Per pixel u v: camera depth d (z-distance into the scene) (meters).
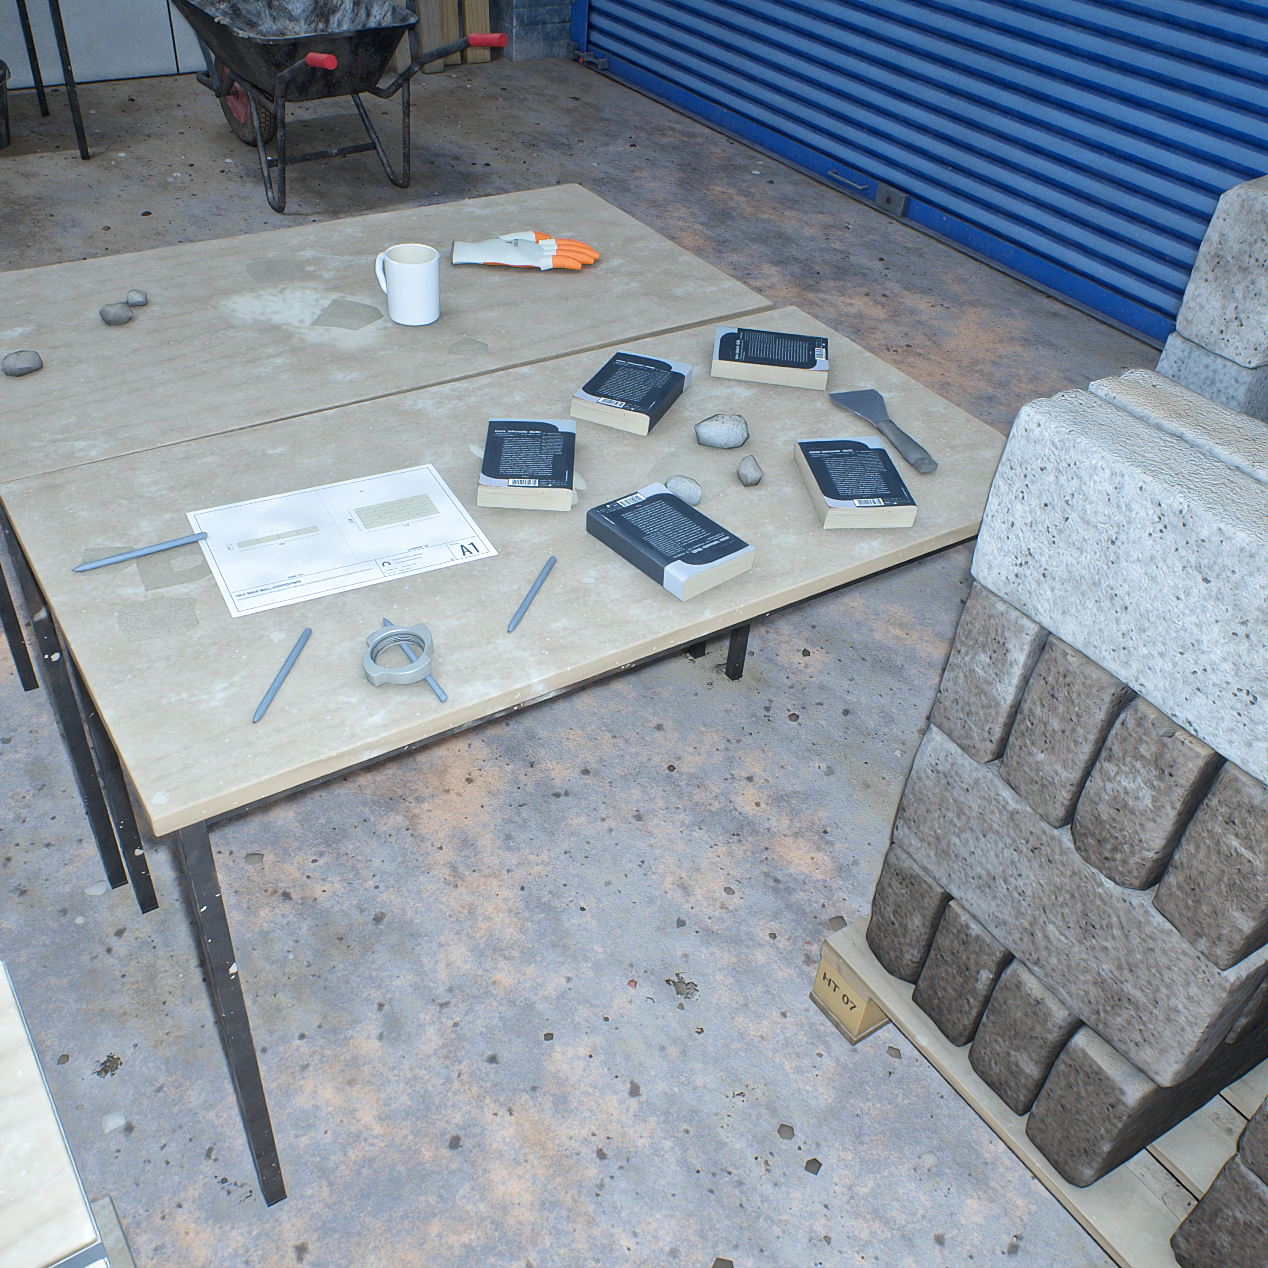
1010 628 1.321
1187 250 3.604
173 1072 1.683
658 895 1.981
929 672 2.470
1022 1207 1.621
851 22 4.381
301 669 1.217
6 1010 0.806
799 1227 1.579
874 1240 1.573
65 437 1.518
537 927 1.915
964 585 2.714
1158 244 3.669
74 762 1.739
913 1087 1.747
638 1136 1.659
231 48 3.920
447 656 1.248
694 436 1.632
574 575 1.371
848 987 1.751
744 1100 1.712
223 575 1.324
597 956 1.881
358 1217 1.549
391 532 1.409
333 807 2.077
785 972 1.883
